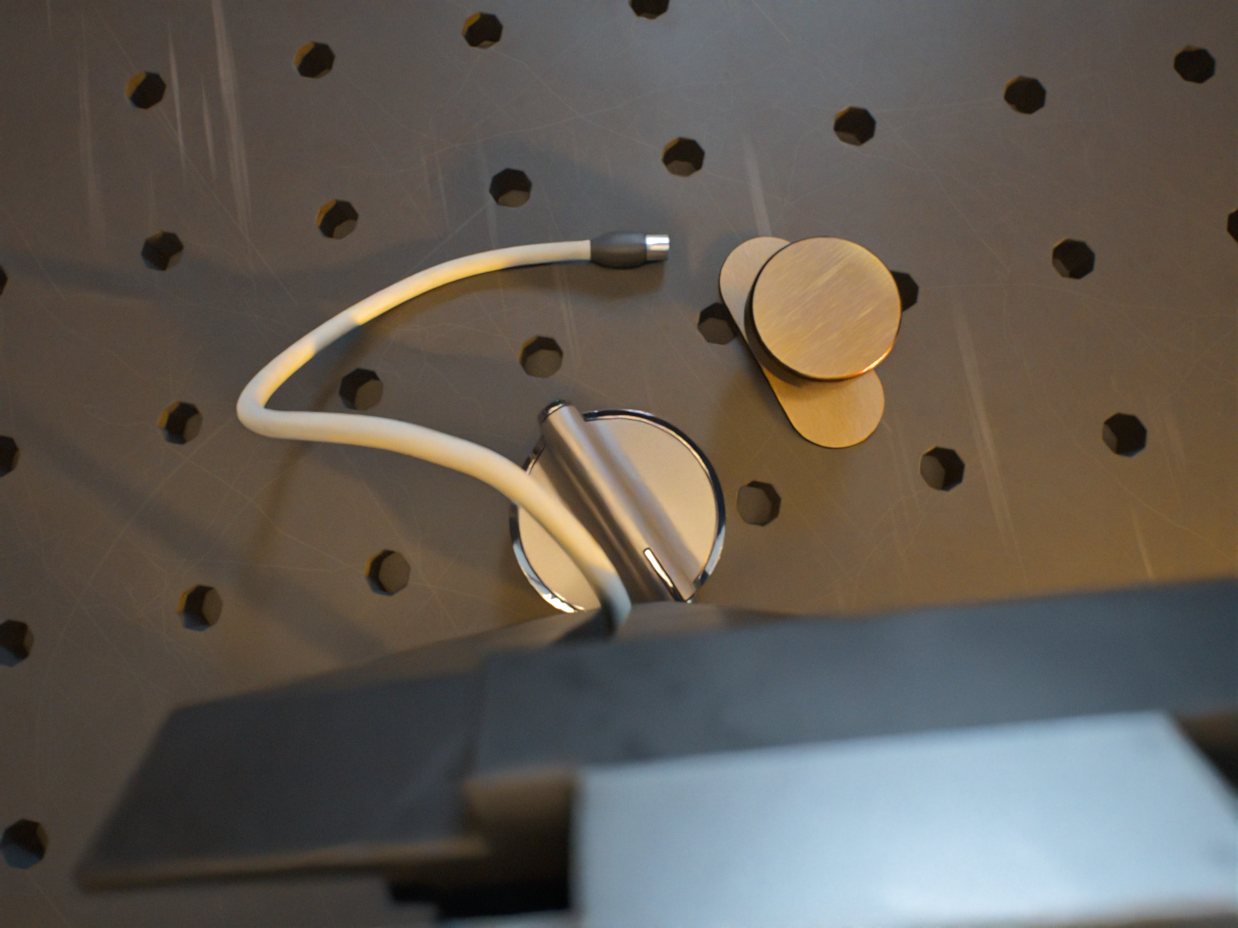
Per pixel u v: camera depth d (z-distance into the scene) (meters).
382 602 0.191
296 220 0.207
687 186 0.206
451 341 0.201
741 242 0.204
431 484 0.195
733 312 0.199
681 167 0.220
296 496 0.195
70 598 0.192
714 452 0.196
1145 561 0.190
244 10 0.216
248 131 0.211
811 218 0.205
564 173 0.208
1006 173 0.206
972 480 0.194
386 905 0.181
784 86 0.210
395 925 0.180
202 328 0.202
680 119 0.209
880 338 0.172
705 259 0.203
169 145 0.210
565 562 0.180
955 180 0.206
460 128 0.210
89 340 0.202
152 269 0.205
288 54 0.214
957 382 0.198
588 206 0.206
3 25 0.216
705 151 0.208
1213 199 0.204
